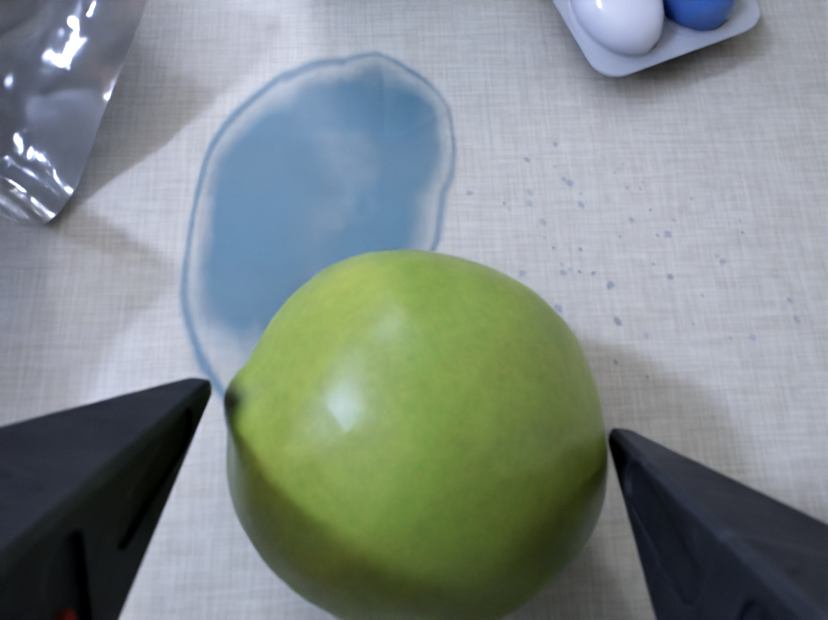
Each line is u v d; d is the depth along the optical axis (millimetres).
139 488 77
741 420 147
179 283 152
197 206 158
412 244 156
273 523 84
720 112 171
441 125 167
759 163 167
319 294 94
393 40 174
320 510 79
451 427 78
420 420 78
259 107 167
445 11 178
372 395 79
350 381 81
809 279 158
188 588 132
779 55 178
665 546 84
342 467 78
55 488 59
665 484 85
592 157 166
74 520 58
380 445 77
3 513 54
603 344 151
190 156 162
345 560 79
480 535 80
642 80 173
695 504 78
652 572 86
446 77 171
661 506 87
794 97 174
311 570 82
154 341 147
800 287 157
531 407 84
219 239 155
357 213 158
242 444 90
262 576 133
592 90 172
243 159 161
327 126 165
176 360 146
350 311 87
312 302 94
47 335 147
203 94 167
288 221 157
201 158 162
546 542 86
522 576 86
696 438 145
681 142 168
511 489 80
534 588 91
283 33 174
